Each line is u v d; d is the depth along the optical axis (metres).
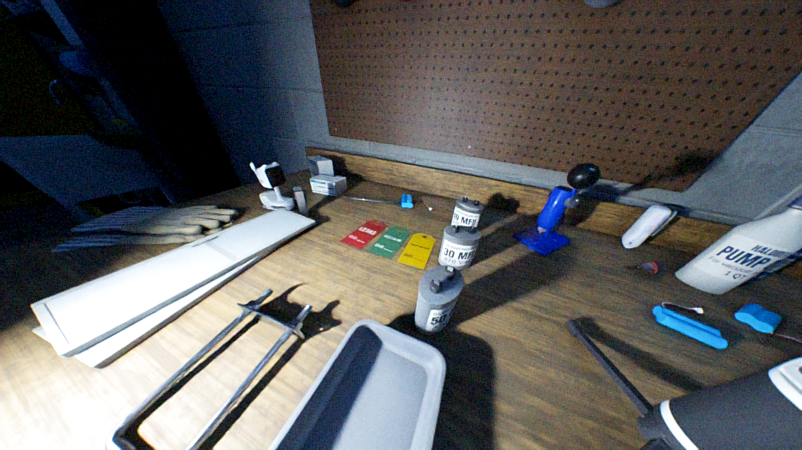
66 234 0.349
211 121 1.012
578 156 0.496
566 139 0.488
